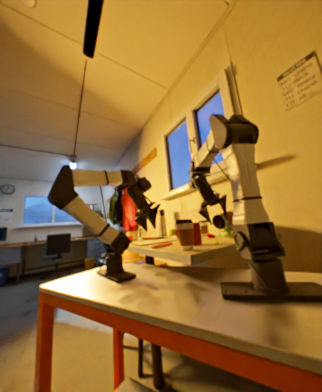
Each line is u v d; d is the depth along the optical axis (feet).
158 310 0.968
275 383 0.603
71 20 3.437
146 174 6.864
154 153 6.216
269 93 2.761
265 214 1.136
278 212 2.601
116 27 3.627
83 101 5.556
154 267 2.033
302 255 2.327
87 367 3.115
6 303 6.745
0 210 10.979
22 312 5.760
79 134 7.357
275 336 0.669
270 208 2.703
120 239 1.863
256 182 1.179
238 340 0.677
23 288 8.624
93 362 3.222
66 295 1.402
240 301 0.983
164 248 2.055
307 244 2.282
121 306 1.065
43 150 8.410
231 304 0.958
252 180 1.169
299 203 2.371
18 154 8.569
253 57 3.015
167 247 2.126
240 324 0.767
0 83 4.653
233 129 1.211
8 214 11.163
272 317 0.797
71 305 1.355
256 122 2.938
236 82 3.307
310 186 2.270
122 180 2.051
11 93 5.000
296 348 0.599
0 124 6.269
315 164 2.230
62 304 1.429
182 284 1.357
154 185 6.226
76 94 5.254
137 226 7.562
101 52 4.100
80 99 5.462
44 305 1.619
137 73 4.750
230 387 2.488
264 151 2.807
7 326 4.903
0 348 3.915
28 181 12.186
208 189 2.075
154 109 6.234
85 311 1.247
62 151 8.686
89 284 1.594
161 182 5.780
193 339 0.783
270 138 2.730
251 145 1.223
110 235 1.806
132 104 5.893
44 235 12.049
